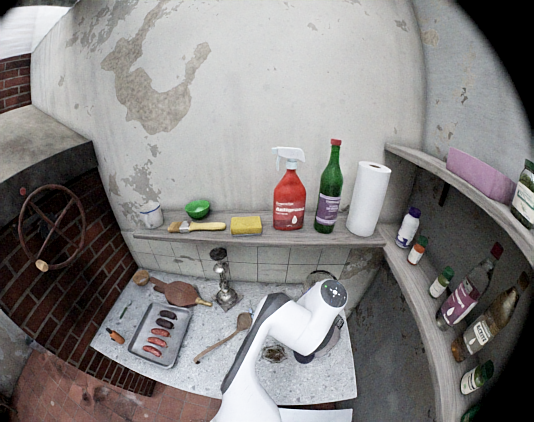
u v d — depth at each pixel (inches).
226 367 22.44
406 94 14.14
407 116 15.83
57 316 17.93
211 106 21.30
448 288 11.25
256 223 22.94
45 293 16.69
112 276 33.45
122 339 24.80
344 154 21.55
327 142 21.26
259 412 6.64
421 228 18.86
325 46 14.23
